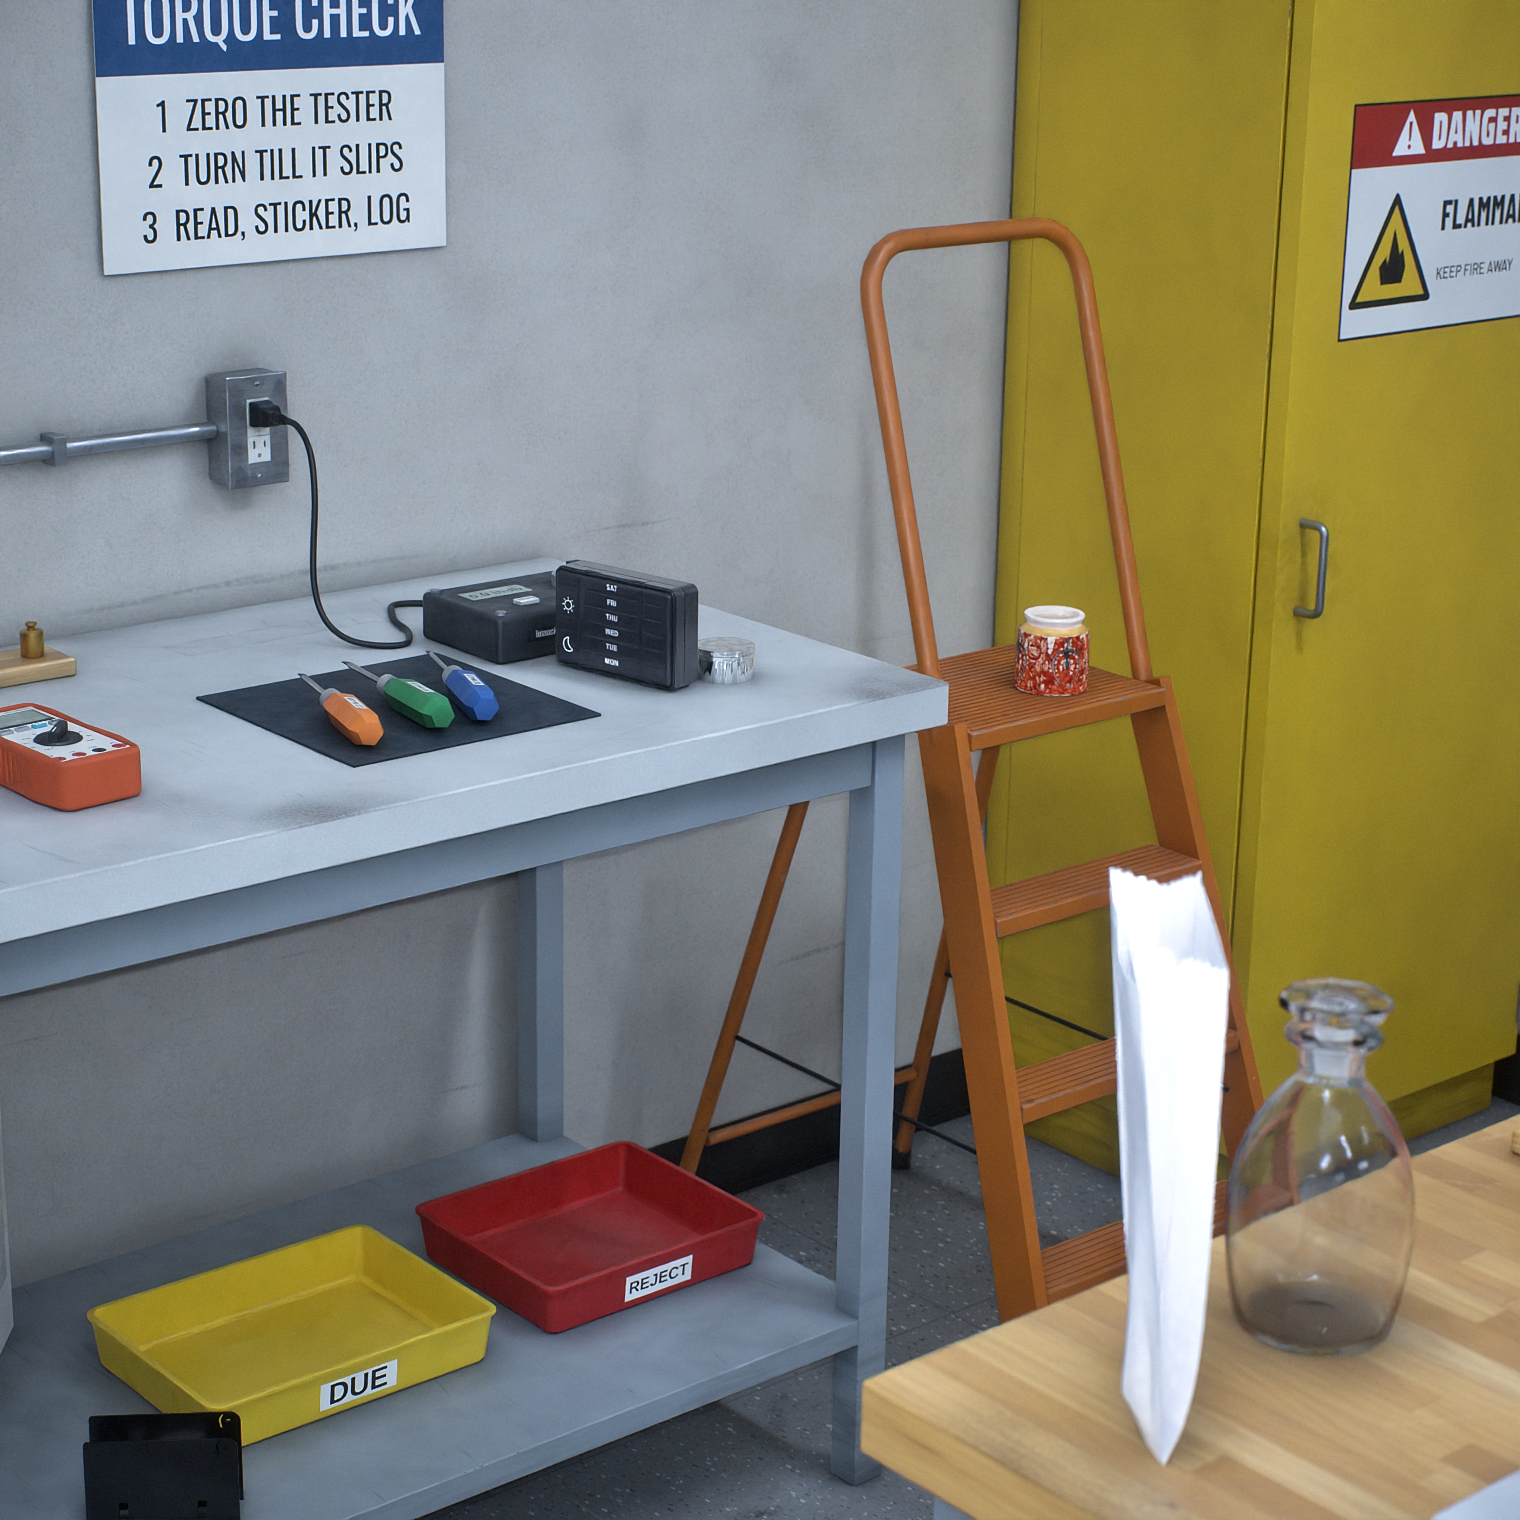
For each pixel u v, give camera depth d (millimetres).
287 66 3178
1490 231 3785
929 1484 1647
